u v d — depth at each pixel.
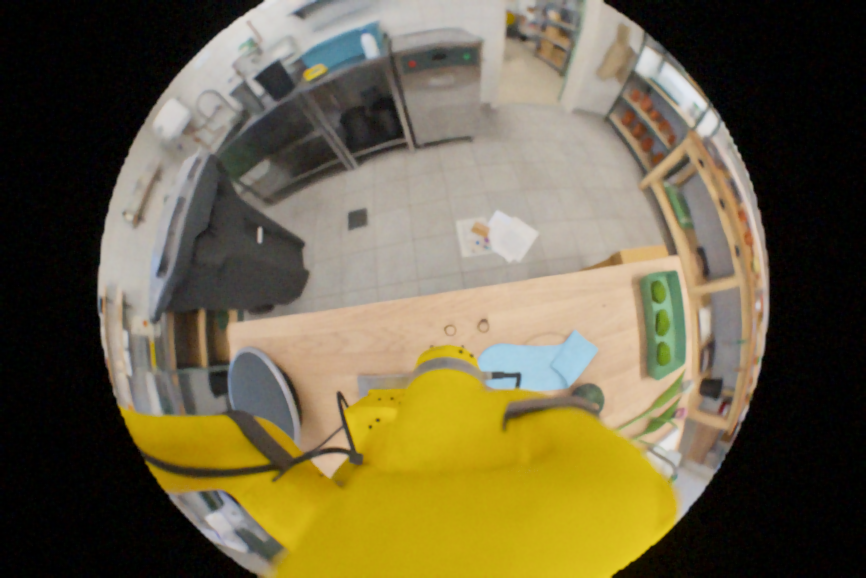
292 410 0.291
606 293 0.305
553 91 1.470
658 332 0.259
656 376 0.239
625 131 1.143
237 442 0.065
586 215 1.204
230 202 0.699
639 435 0.228
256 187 1.810
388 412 0.243
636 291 0.294
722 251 0.517
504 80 1.578
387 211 1.412
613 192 1.195
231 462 0.053
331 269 1.401
